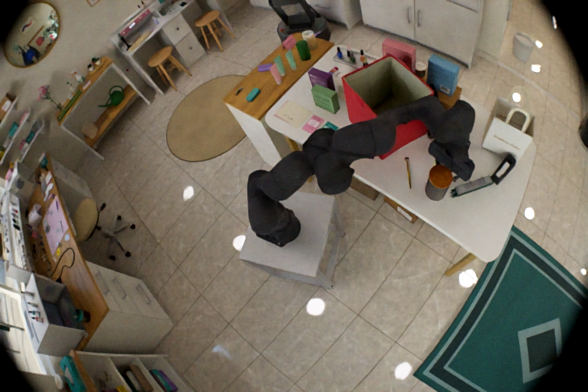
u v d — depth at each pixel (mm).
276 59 1520
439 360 1379
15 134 2007
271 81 1629
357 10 2648
